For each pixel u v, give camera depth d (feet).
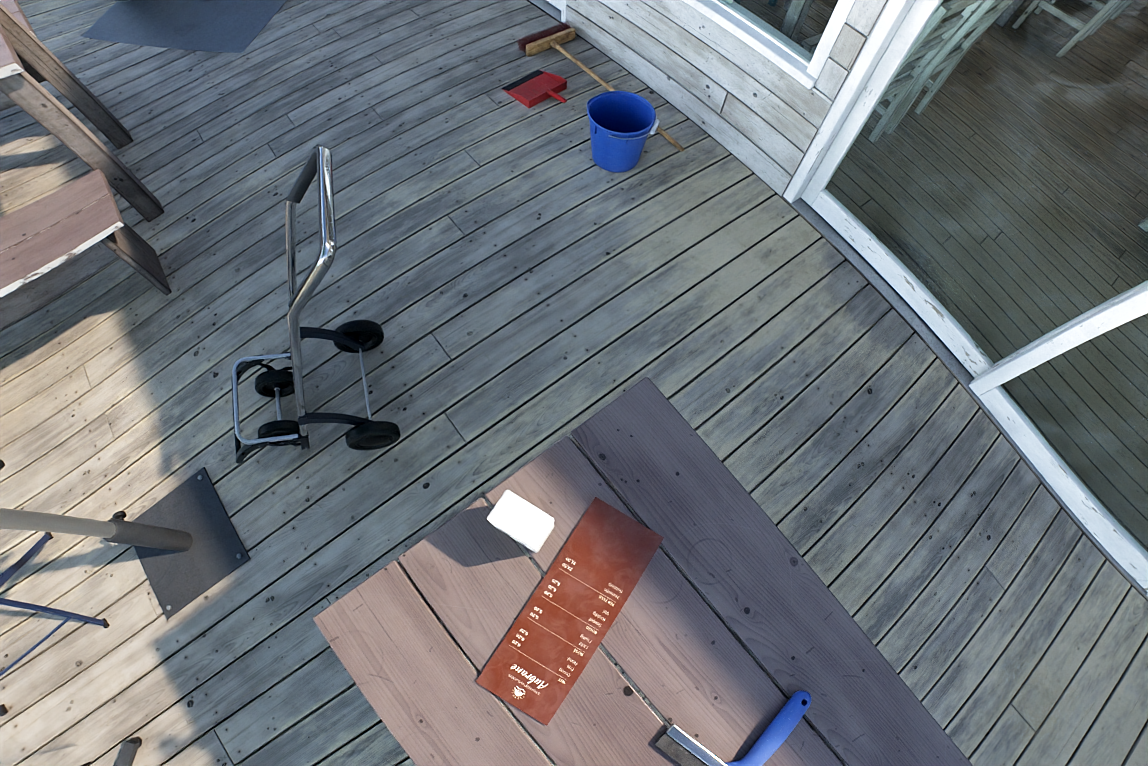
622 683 2.122
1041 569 5.546
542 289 6.508
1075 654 5.189
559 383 6.097
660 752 2.020
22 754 4.326
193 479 5.430
